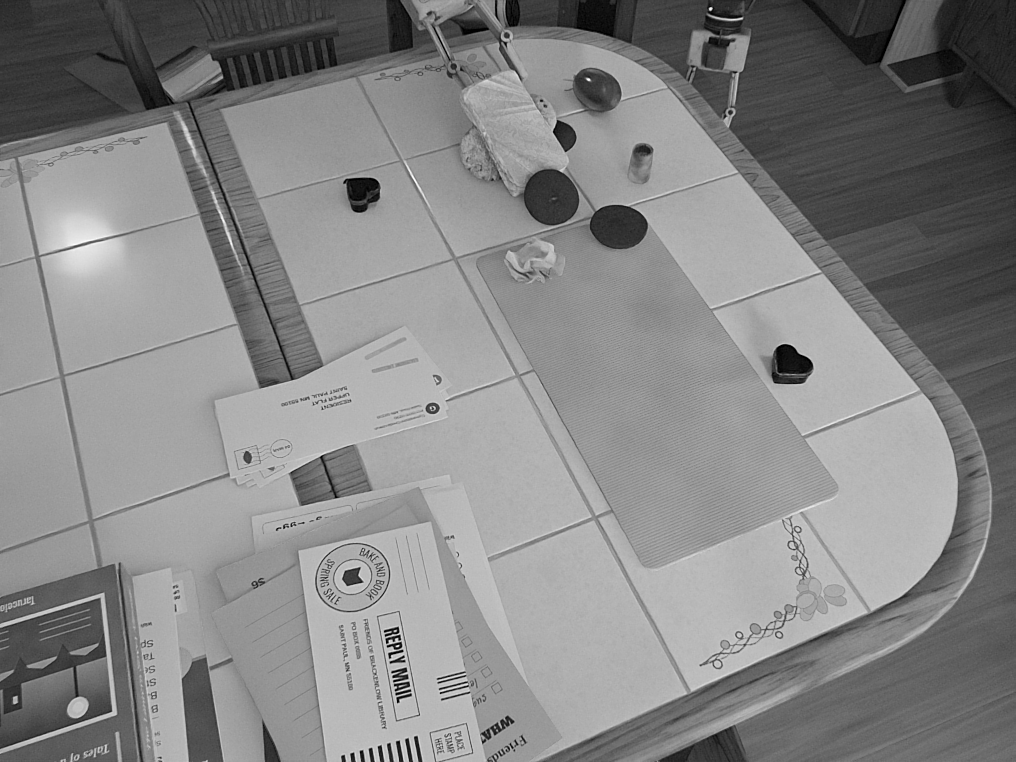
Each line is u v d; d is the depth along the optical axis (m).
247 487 1.004
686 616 0.929
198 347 1.111
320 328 1.131
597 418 1.059
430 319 1.142
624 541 0.975
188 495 0.997
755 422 1.060
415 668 0.879
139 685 0.848
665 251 1.211
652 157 1.262
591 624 0.922
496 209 1.254
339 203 1.255
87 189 1.260
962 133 2.528
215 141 1.320
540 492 1.007
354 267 1.189
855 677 1.669
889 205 2.364
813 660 0.906
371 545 0.950
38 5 2.777
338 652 0.886
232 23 2.751
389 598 0.918
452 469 1.021
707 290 1.178
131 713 0.823
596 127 1.355
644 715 0.873
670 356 1.112
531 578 0.949
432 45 1.459
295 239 1.215
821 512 0.999
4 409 1.055
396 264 1.193
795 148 2.483
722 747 1.153
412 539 0.955
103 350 1.105
